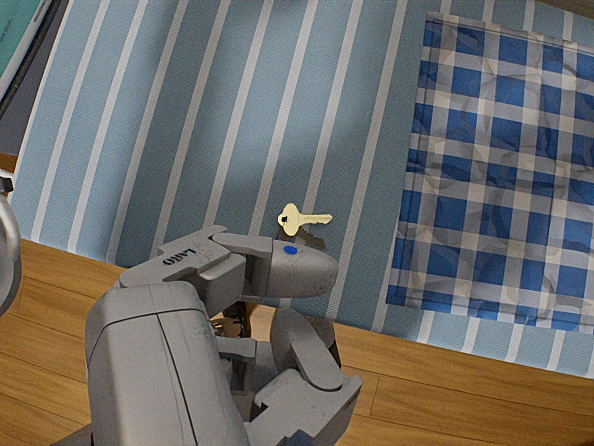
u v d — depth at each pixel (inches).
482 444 47.68
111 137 16.26
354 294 15.47
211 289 6.07
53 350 50.50
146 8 16.61
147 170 16.10
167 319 4.74
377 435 48.29
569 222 15.31
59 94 16.49
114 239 15.96
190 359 4.38
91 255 16.02
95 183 16.15
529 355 15.04
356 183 15.75
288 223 15.50
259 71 16.21
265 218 15.79
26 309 51.02
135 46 16.50
